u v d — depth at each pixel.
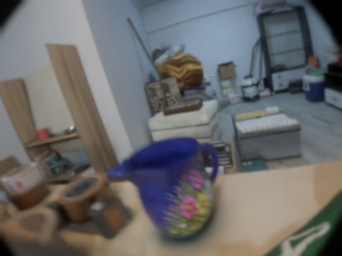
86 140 1.266
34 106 1.581
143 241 0.236
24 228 0.204
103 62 1.324
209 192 0.205
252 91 3.497
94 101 1.406
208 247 0.200
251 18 3.532
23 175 0.394
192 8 3.555
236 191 0.279
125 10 2.342
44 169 1.551
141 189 0.194
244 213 0.232
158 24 3.745
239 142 1.527
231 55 3.856
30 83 1.542
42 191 0.434
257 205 0.238
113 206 0.255
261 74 3.912
